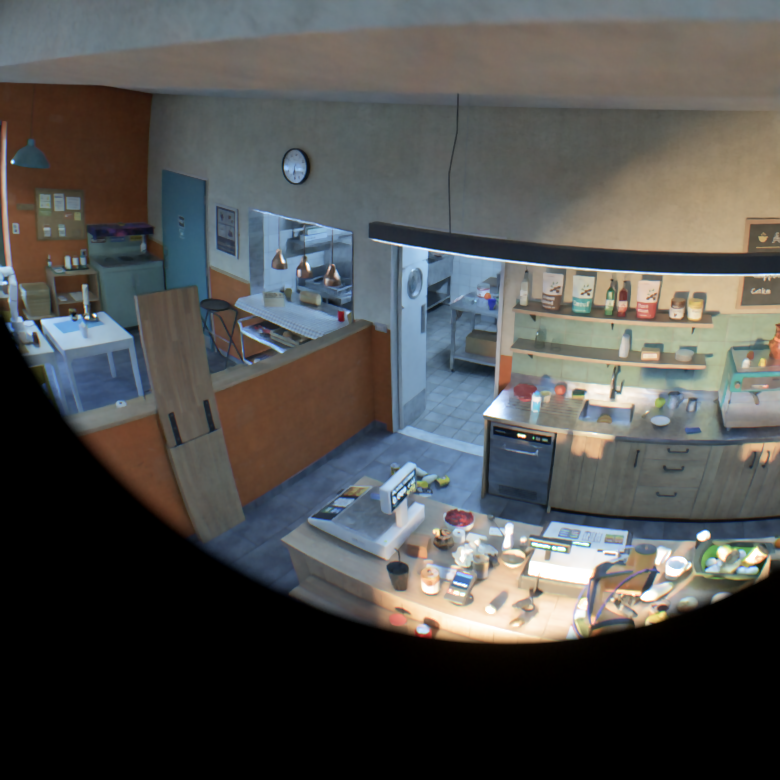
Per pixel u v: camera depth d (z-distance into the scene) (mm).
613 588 757
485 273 7684
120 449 1359
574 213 3444
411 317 4007
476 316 7305
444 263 7536
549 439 2711
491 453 2816
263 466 2323
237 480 2062
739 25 203
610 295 3124
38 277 3305
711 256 1476
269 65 410
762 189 3032
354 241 3997
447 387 4734
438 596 1082
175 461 1631
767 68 299
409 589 1104
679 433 2456
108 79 692
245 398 2354
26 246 3229
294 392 2805
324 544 1291
